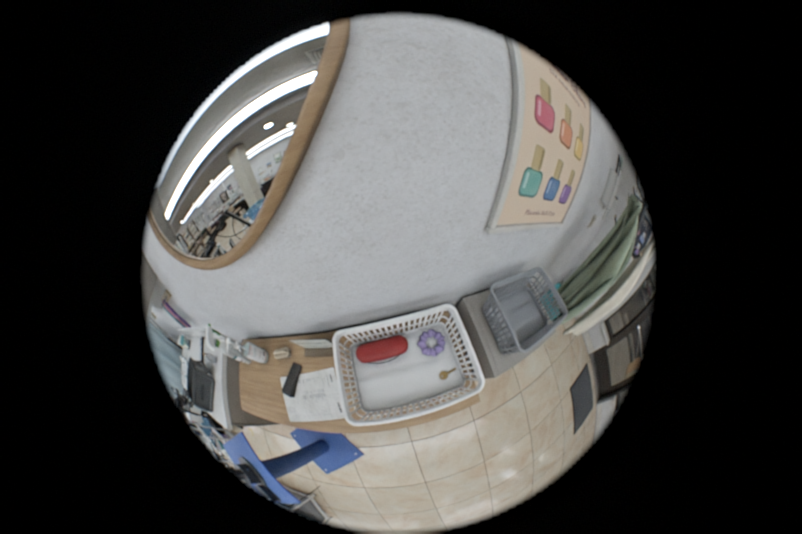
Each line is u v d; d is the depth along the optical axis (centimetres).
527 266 52.2
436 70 6.3
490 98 8.8
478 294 50.8
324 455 56.5
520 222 29.1
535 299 45.0
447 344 43.4
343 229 22.8
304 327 46.1
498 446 53.4
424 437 74.5
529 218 28.5
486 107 10.2
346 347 40.7
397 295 42.1
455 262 36.6
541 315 41.6
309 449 46.4
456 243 31.3
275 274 25.4
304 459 33.4
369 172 17.0
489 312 41.6
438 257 33.6
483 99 9.2
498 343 38.0
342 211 20.4
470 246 33.2
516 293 49.0
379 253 28.7
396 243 27.8
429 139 14.7
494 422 71.9
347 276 31.5
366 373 39.2
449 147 15.8
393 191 20.0
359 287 35.4
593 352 64.6
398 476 47.7
